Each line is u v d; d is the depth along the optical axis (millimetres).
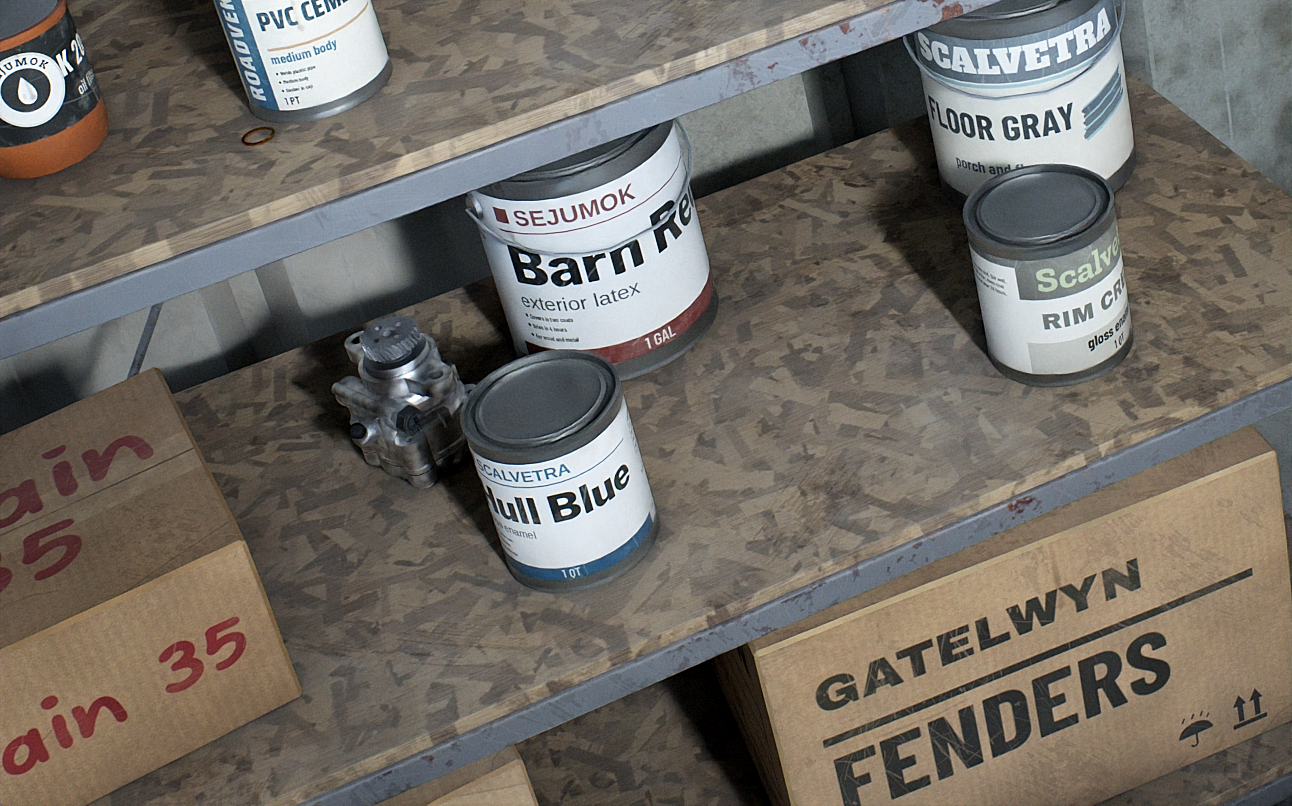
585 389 1448
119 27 1430
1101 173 1750
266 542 1556
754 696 1584
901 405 1566
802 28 1271
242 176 1214
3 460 1466
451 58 1300
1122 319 1560
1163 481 1595
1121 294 1554
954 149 1754
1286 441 2204
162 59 1373
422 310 1792
